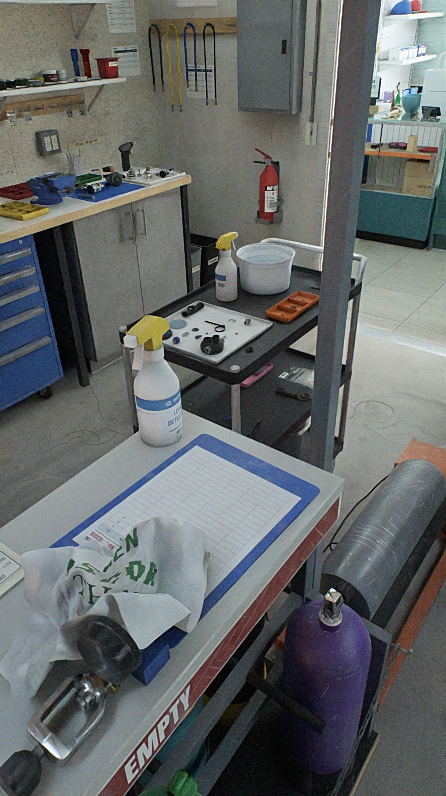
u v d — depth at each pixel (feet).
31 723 1.738
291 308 5.898
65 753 1.698
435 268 14.291
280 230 11.534
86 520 2.565
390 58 18.494
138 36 11.099
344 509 7.397
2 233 7.788
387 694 5.390
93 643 1.725
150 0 10.988
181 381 10.166
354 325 6.694
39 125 10.010
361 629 3.895
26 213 8.439
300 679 3.887
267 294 6.350
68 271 9.441
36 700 1.905
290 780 4.610
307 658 3.785
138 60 11.255
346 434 8.726
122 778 1.848
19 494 7.826
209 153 11.734
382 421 8.979
